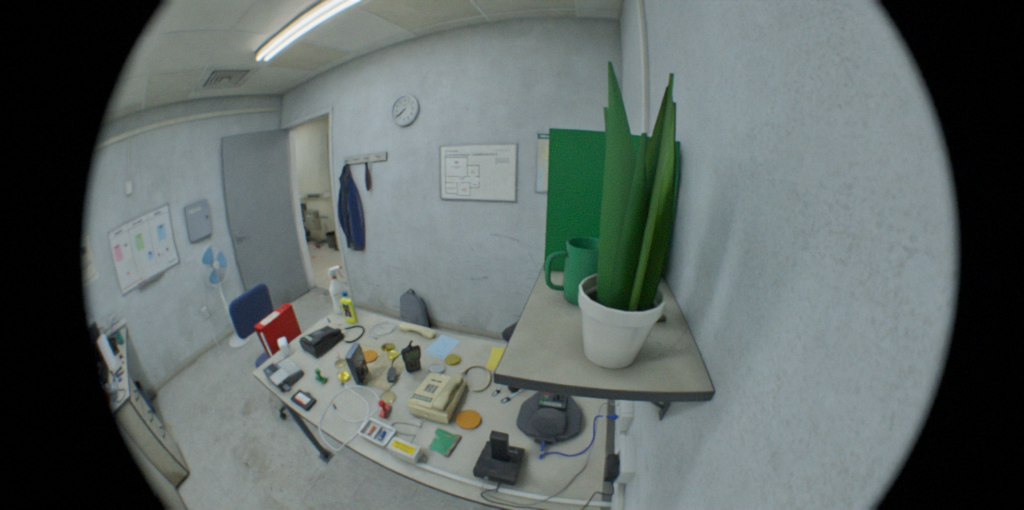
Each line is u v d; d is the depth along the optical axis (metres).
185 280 1.283
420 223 2.253
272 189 2.287
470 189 2.048
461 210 2.129
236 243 1.886
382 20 1.297
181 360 1.079
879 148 0.054
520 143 1.861
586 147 0.552
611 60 1.517
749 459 0.156
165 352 0.876
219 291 1.748
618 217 0.308
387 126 2.032
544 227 2.024
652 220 0.275
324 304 2.760
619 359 0.336
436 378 0.979
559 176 0.582
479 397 0.942
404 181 2.162
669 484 0.302
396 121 1.976
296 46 1.225
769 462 0.125
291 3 0.688
